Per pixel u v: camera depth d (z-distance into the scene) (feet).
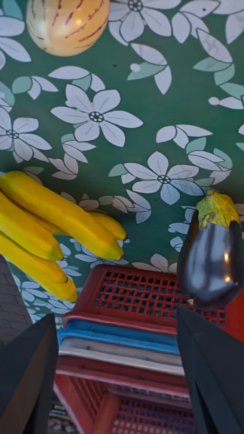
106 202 2.974
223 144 2.445
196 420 0.420
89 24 1.787
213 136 2.420
